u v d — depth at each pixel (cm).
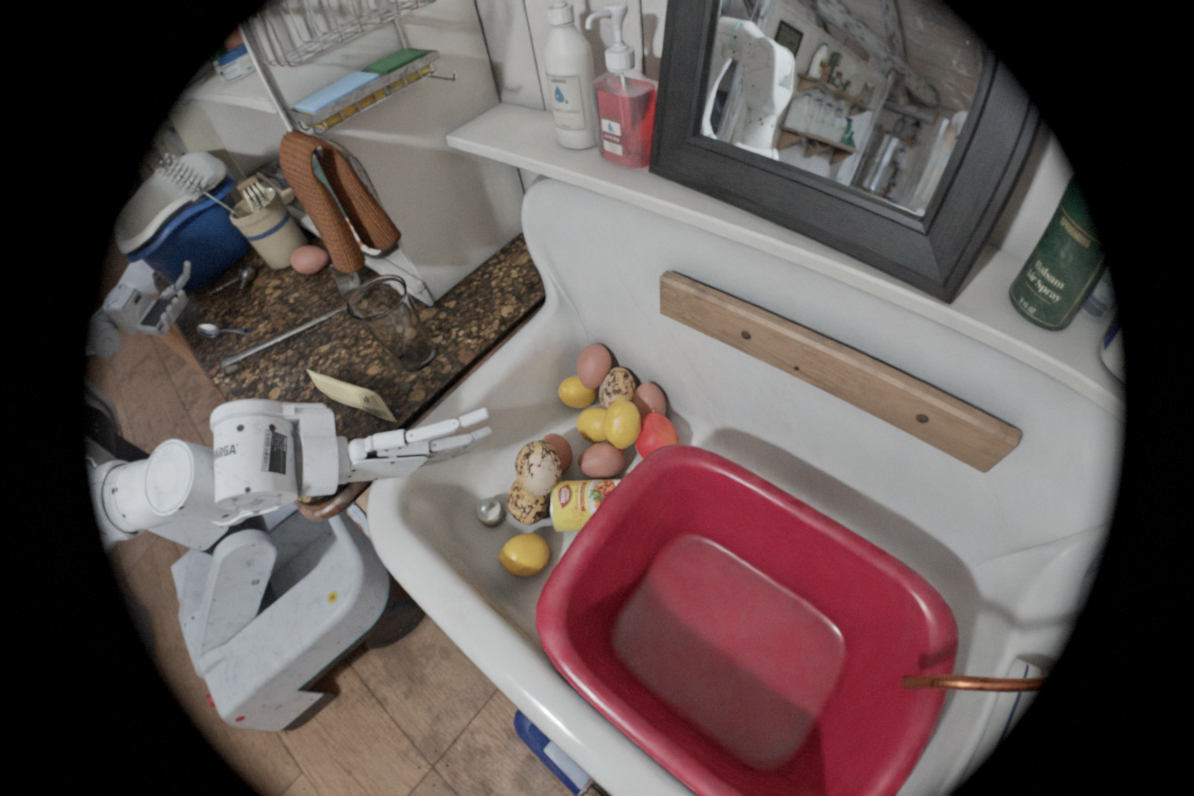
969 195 31.6
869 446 55.9
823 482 66.1
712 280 55.7
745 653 57.7
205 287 96.3
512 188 83.1
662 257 58.6
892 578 45.6
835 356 47.2
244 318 86.9
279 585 124.2
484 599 52.7
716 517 61.8
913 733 36.2
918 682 35.5
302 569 126.5
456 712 120.6
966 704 42.0
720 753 48.6
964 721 40.2
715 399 70.3
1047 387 36.4
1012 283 36.4
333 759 114.6
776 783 45.2
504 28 60.5
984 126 28.4
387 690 125.2
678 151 48.7
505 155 61.0
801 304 49.7
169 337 181.4
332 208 50.8
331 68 49.9
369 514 58.5
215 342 83.9
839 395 50.7
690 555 65.8
